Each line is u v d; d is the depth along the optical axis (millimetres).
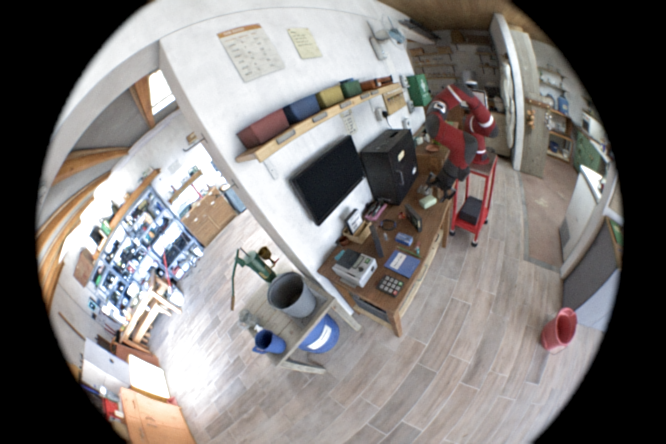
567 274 570
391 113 1166
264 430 860
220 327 1890
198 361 1574
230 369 1423
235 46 383
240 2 247
